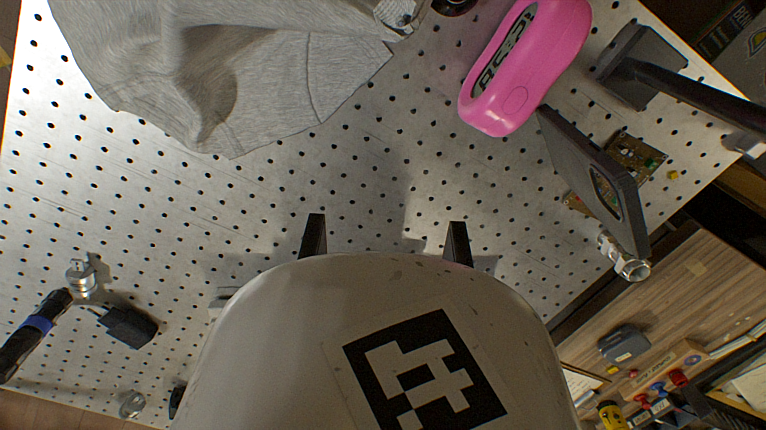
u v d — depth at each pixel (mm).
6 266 510
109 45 359
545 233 511
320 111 415
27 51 377
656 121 442
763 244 1071
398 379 59
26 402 1917
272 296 75
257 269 526
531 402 62
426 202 481
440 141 440
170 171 448
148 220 481
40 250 498
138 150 433
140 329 550
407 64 395
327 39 378
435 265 79
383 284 72
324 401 57
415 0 265
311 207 479
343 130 429
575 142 341
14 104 403
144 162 441
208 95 385
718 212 1205
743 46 919
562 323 766
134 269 519
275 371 62
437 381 59
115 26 361
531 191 477
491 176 465
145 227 486
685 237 582
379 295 70
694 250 590
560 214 496
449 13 350
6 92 1154
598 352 707
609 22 381
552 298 573
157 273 524
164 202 468
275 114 415
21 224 478
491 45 370
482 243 516
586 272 549
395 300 70
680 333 687
